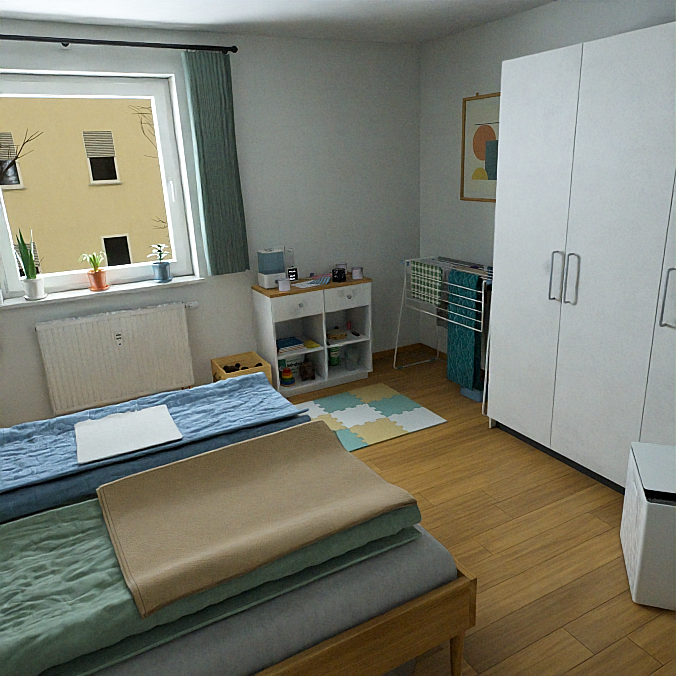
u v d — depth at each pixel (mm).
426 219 4703
